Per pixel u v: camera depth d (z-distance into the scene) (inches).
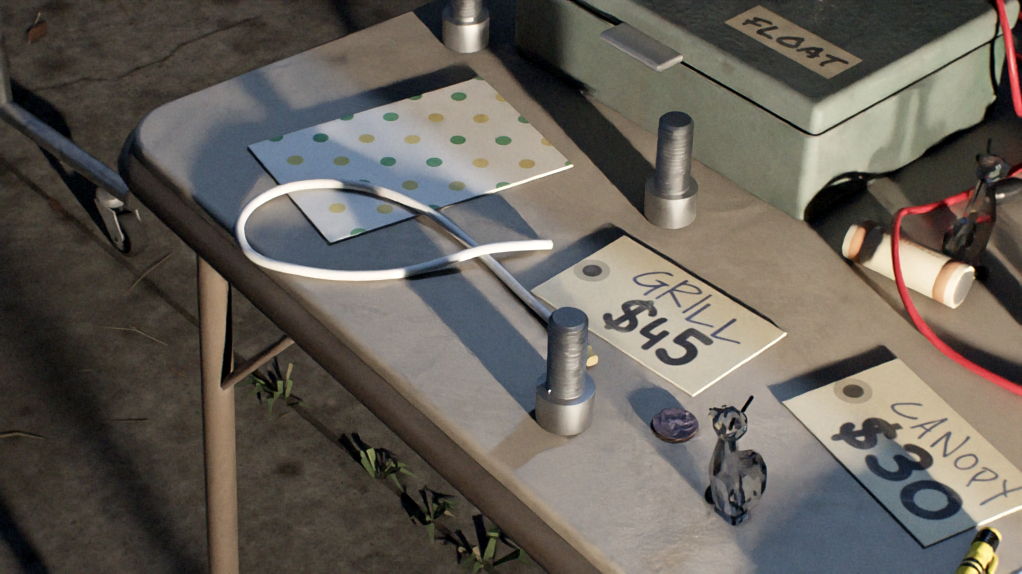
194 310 91.86
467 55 54.80
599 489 42.47
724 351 45.75
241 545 81.01
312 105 52.87
